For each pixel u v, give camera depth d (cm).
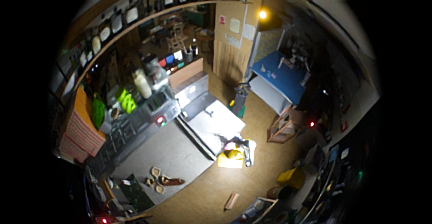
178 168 137.9
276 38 247.3
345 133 87.0
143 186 116.9
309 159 147.3
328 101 213.3
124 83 290.9
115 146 88.5
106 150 82.7
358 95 50.0
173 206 169.0
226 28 203.3
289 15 311.1
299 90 227.5
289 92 220.8
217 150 152.9
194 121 171.5
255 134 256.5
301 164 189.4
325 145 154.0
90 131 43.1
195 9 494.6
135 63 372.6
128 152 94.4
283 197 152.1
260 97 282.2
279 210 100.7
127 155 99.0
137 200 100.9
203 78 171.7
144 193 111.2
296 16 281.9
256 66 251.8
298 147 239.4
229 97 301.5
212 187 198.9
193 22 527.2
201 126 168.3
